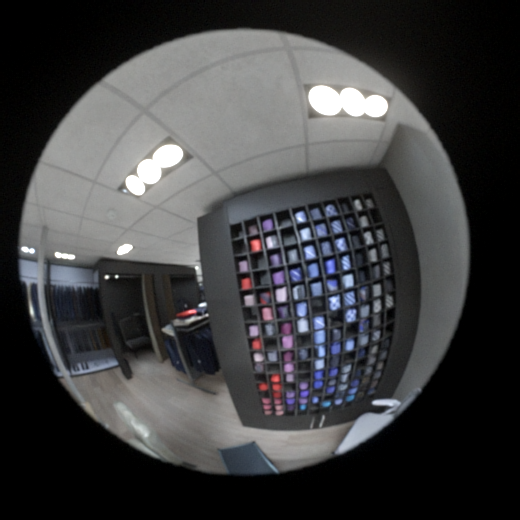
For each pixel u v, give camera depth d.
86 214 0.644
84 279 1.793
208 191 0.984
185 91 0.231
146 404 0.790
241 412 0.765
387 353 0.432
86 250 1.272
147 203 0.904
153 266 3.018
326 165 0.775
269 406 0.672
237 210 0.967
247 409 0.755
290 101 0.325
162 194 0.866
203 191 0.970
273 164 0.783
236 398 0.818
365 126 0.338
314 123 0.436
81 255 1.363
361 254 0.651
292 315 0.754
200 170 0.743
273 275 0.851
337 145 0.563
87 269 1.936
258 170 0.834
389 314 0.544
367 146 0.489
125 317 2.824
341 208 0.743
